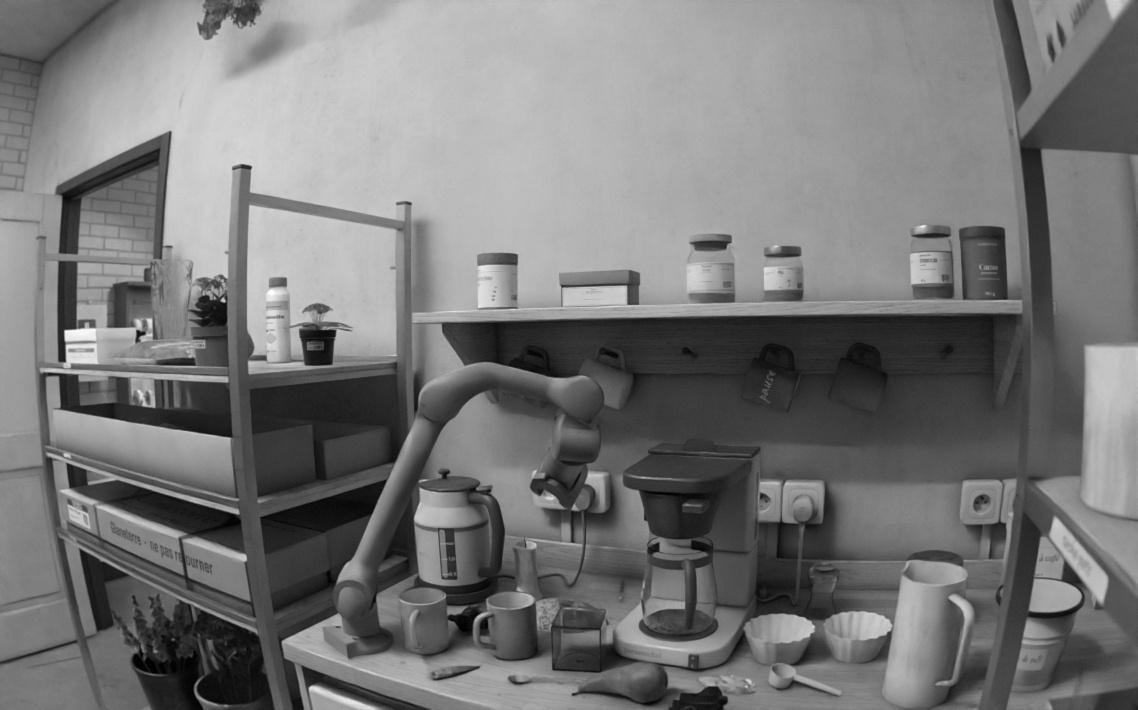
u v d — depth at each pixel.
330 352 1.445
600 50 1.429
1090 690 0.678
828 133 1.262
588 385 1.083
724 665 0.977
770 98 1.300
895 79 1.203
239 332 1.086
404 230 1.551
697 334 1.357
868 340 1.235
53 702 1.753
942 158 1.179
